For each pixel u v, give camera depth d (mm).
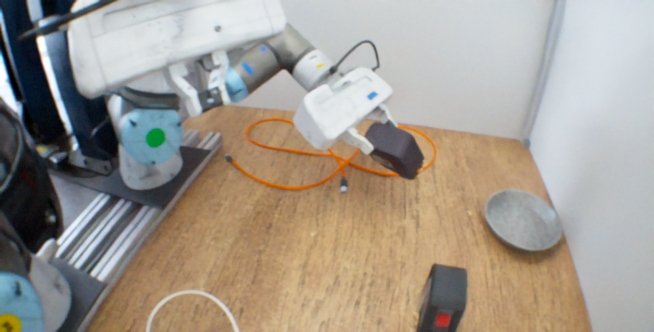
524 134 749
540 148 680
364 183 641
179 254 487
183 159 636
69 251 447
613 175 387
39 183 974
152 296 418
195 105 260
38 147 1861
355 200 602
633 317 273
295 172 667
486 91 735
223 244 510
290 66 530
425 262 486
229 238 521
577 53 517
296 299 434
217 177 650
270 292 442
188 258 482
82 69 186
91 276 391
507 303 415
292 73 538
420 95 780
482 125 785
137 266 458
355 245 516
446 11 656
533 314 394
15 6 1497
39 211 943
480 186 633
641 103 326
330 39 750
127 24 210
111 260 427
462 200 600
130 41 211
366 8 692
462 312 336
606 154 412
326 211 578
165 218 550
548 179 620
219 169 671
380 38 724
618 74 382
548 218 526
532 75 683
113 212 511
